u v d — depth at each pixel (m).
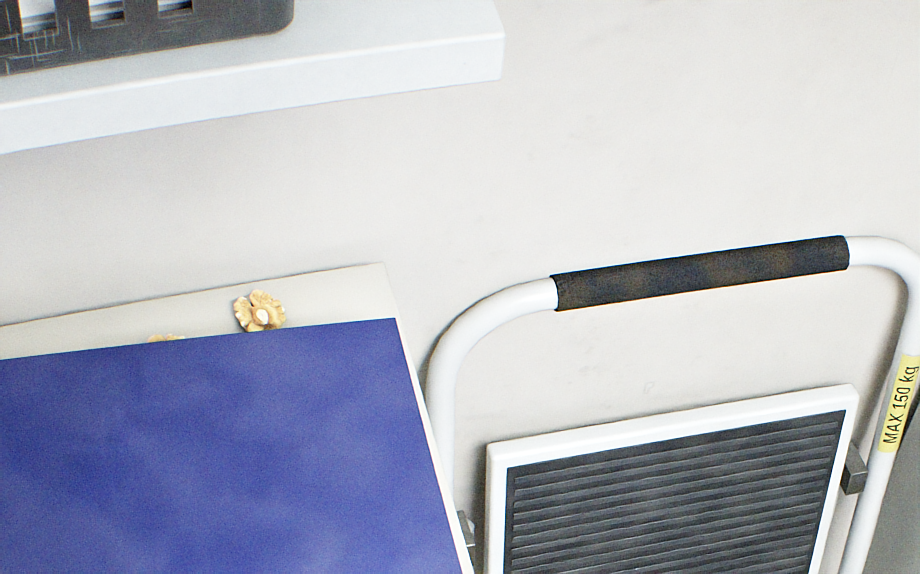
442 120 1.060
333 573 0.931
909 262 1.302
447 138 1.075
